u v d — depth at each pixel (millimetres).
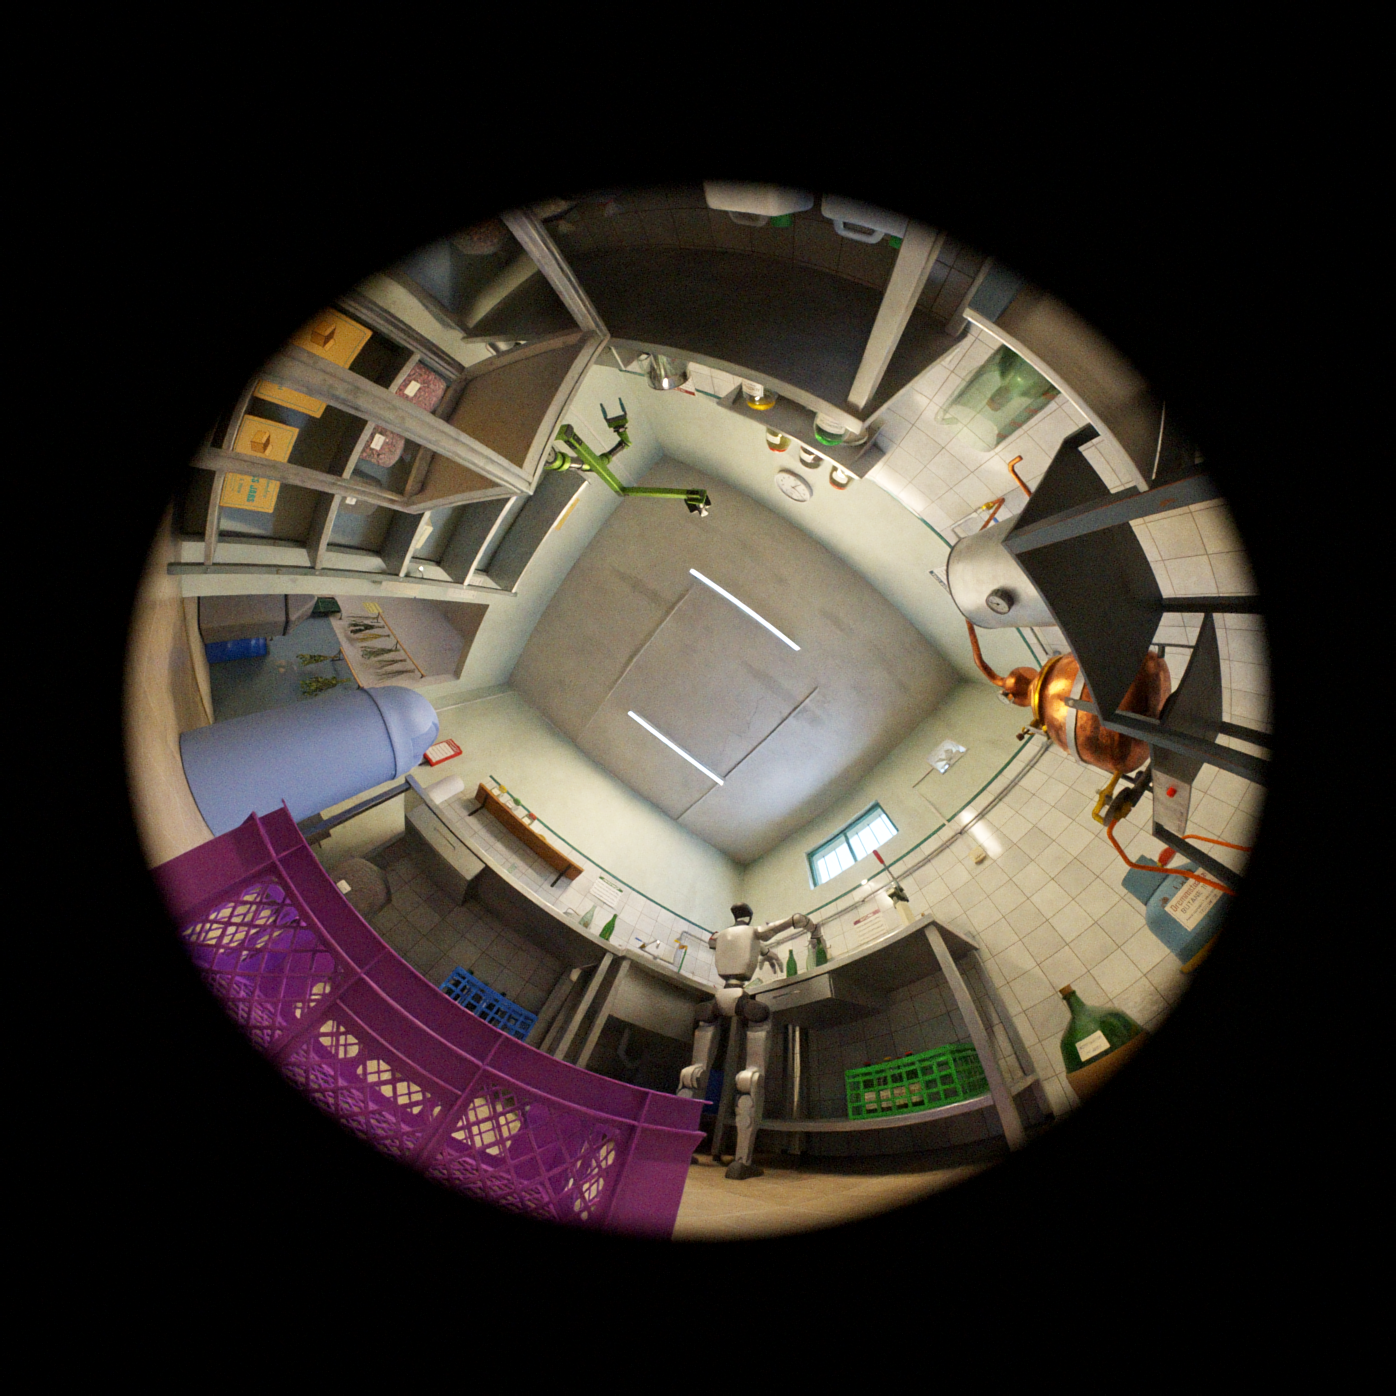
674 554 2324
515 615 2358
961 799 1383
